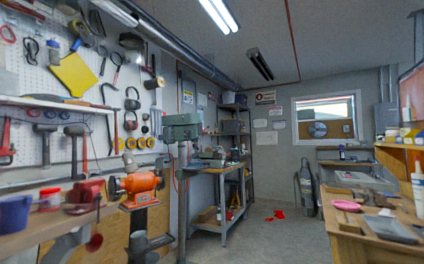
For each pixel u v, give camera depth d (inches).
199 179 124.52
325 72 142.90
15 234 32.98
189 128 80.73
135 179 56.06
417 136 41.03
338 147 143.63
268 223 125.77
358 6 75.82
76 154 57.92
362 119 140.67
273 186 161.81
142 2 68.12
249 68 126.96
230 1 68.02
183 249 81.61
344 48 107.58
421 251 33.00
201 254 94.51
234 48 99.48
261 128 167.45
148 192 57.71
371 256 37.01
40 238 33.47
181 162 83.14
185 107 114.21
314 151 150.90
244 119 173.95
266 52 105.42
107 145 69.70
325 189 63.52
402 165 64.05
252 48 99.98
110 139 69.36
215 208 121.32
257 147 168.20
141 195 56.29
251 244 102.00
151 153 88.65
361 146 138.48
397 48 113.47
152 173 60.27
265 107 166.83
